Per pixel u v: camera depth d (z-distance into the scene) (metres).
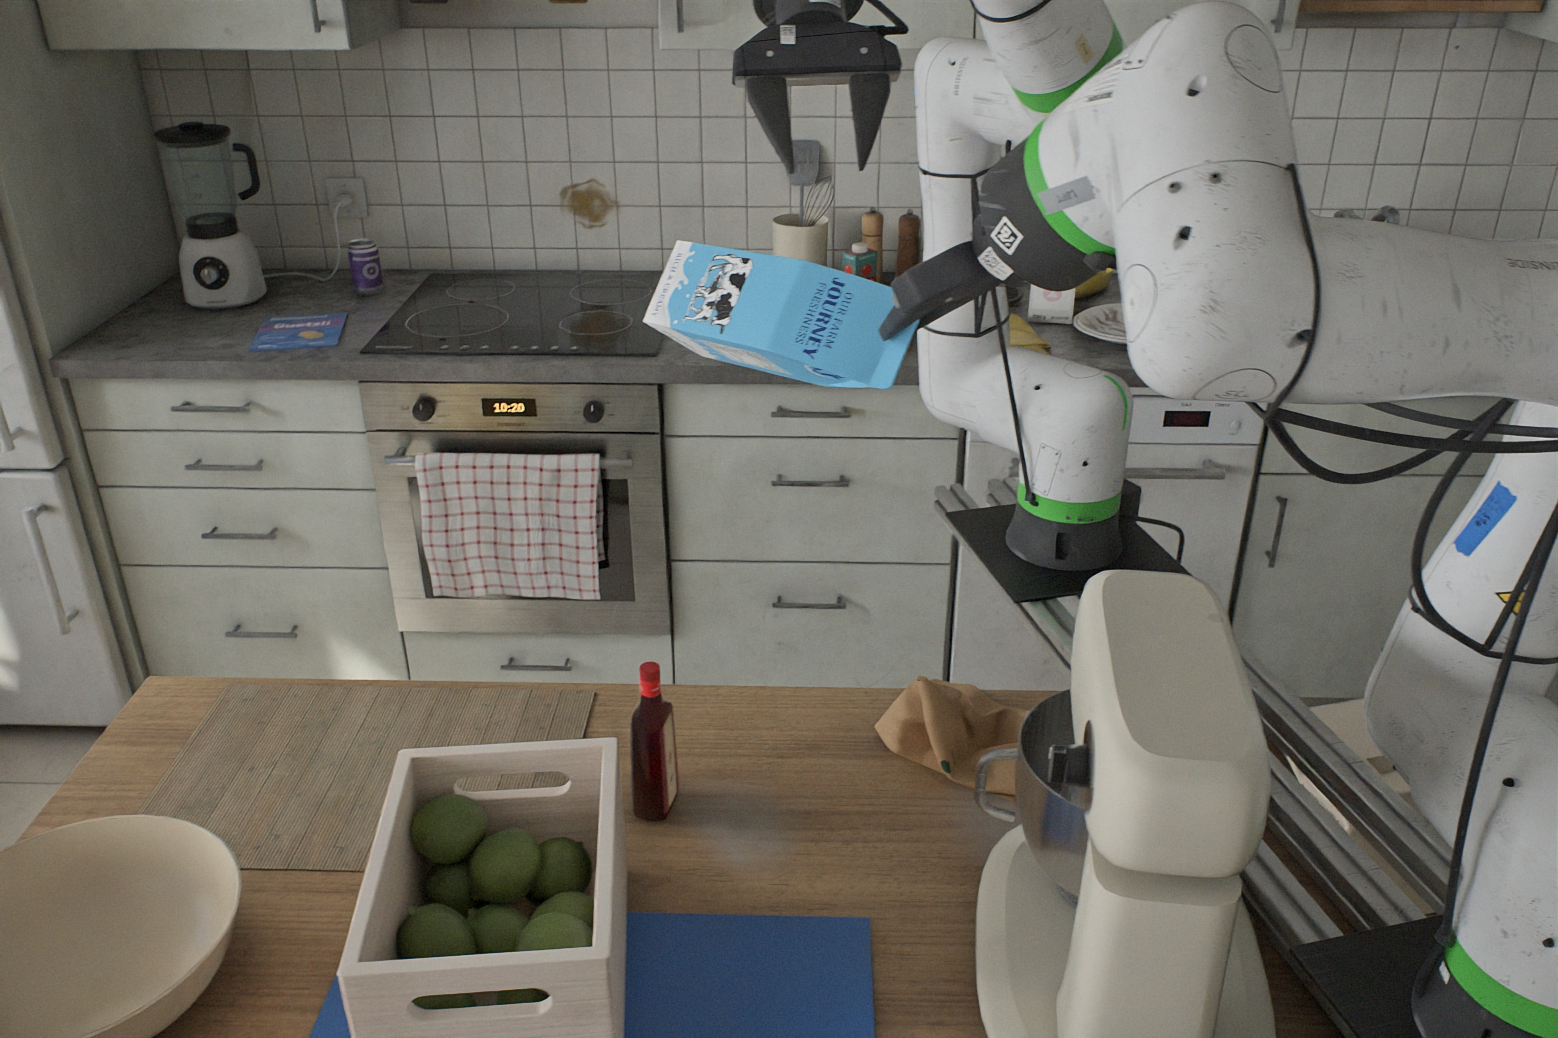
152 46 2.521
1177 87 0.713
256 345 2.601
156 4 2.485
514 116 2.896
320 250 3.055
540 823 1.229
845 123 2.878
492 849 1.146
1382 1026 1.052
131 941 1.192
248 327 2.709
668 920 1.217
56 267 2.573
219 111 2.913
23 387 2.537
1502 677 0.906
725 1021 1.113
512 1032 0.995
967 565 2.721
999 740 1.440
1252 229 0.678
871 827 1.334
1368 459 2.590
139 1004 1.128
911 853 1.300
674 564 2.758
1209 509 2.641
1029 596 1.648
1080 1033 1.010
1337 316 0.677
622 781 1.401
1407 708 1.077
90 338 2.654
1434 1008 1.035
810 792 1.383
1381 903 1.181
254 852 1.303
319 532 2.752
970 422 1.747
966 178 1.585
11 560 2.723
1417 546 0.885
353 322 2.735
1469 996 0.999
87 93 2.674
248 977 1.162
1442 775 1.017
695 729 1.482
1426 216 2.929
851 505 2.678
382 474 2.655
